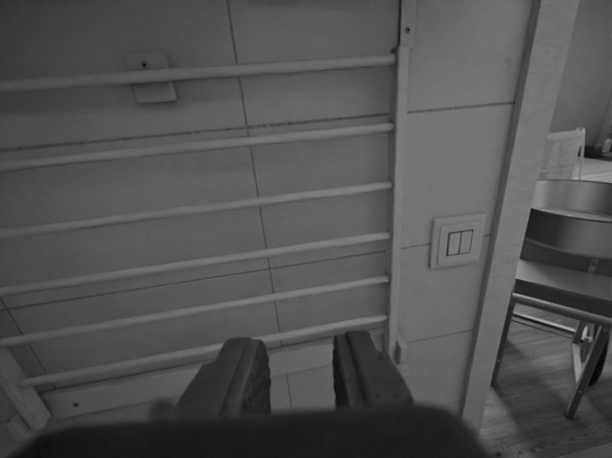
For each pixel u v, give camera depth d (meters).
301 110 0.344
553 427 1.195
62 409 0.431
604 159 2.849
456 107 0.375
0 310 0.376
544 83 0.369
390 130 0.335
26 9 0.271
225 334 0.448
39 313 0.385
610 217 1.178
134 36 0.292
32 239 0.348
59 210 0.341
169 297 0.408
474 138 0.394
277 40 0.313
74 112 0.307
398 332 0.507
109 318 0.405
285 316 0.454
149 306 0.408
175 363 0.452
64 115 0.307
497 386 1.379
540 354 1.525
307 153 0.364
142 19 0.288
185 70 0.280
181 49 0.302
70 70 0.293
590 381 1.225
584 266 1.003
